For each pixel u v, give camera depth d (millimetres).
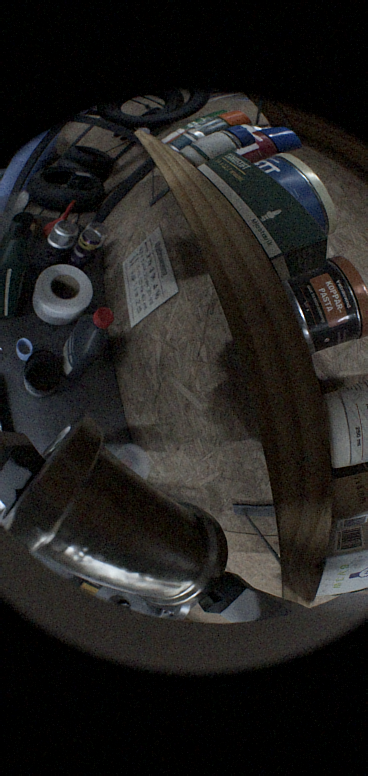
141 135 83
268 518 244
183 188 55
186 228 288
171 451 359
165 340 341
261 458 251
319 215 81
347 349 172
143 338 378
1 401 207
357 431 81
